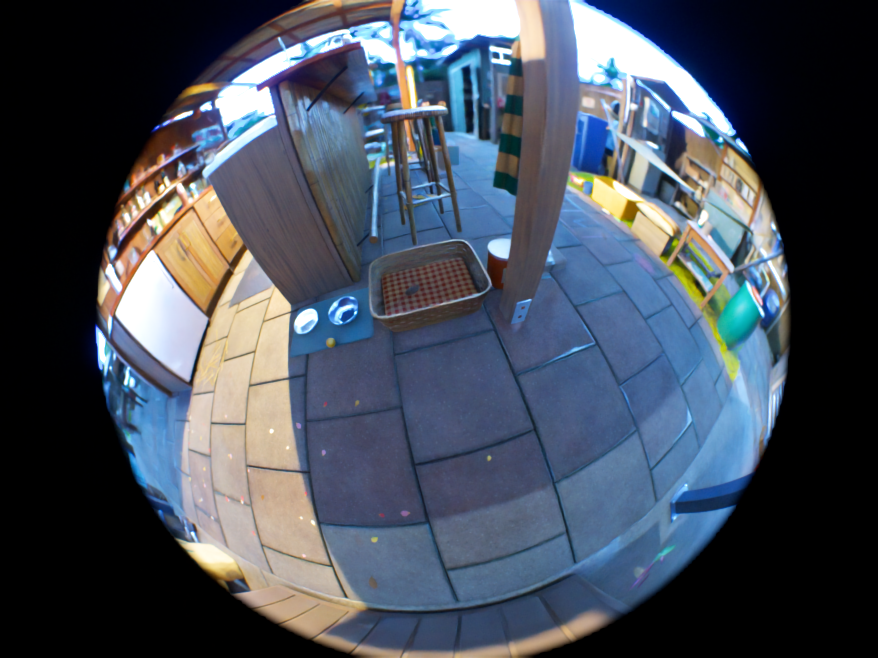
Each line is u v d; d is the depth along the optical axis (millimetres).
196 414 599
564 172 355
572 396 632
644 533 224
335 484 514
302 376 771
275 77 174
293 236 721
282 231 682
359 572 306
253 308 1042
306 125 450
